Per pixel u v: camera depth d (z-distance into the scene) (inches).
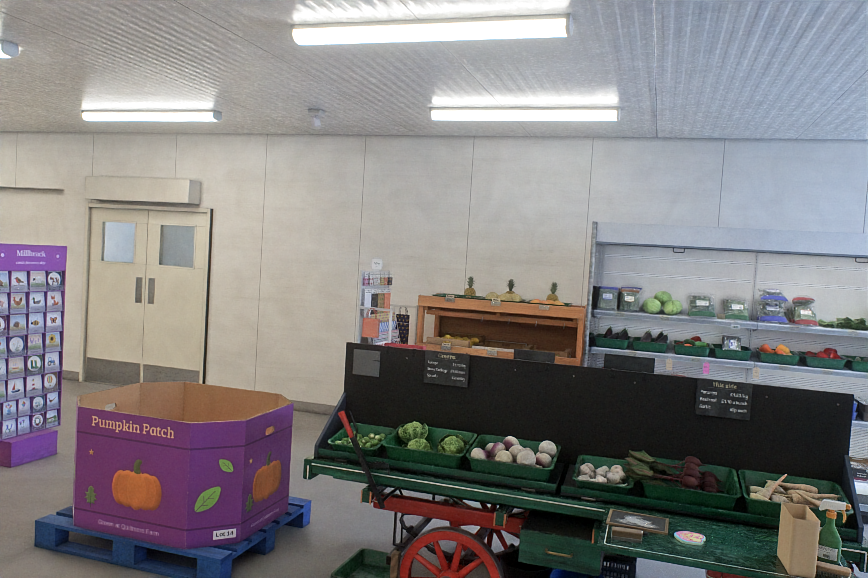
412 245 289.72
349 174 297.05
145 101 251.15
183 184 310.98
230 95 232.08
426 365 144.69
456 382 142.95
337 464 136.25
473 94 209.50
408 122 260.36
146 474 150.99
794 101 194.39
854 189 242.27
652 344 232.10
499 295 261.40
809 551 97.52
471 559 134.75
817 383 232.07
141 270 329.68
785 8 127.58
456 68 181.80
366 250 295.74
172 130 313.98
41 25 166.39
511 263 277.88
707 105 205.26
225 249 315.61
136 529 152.14
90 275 338.34
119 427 152.71
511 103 218.39
